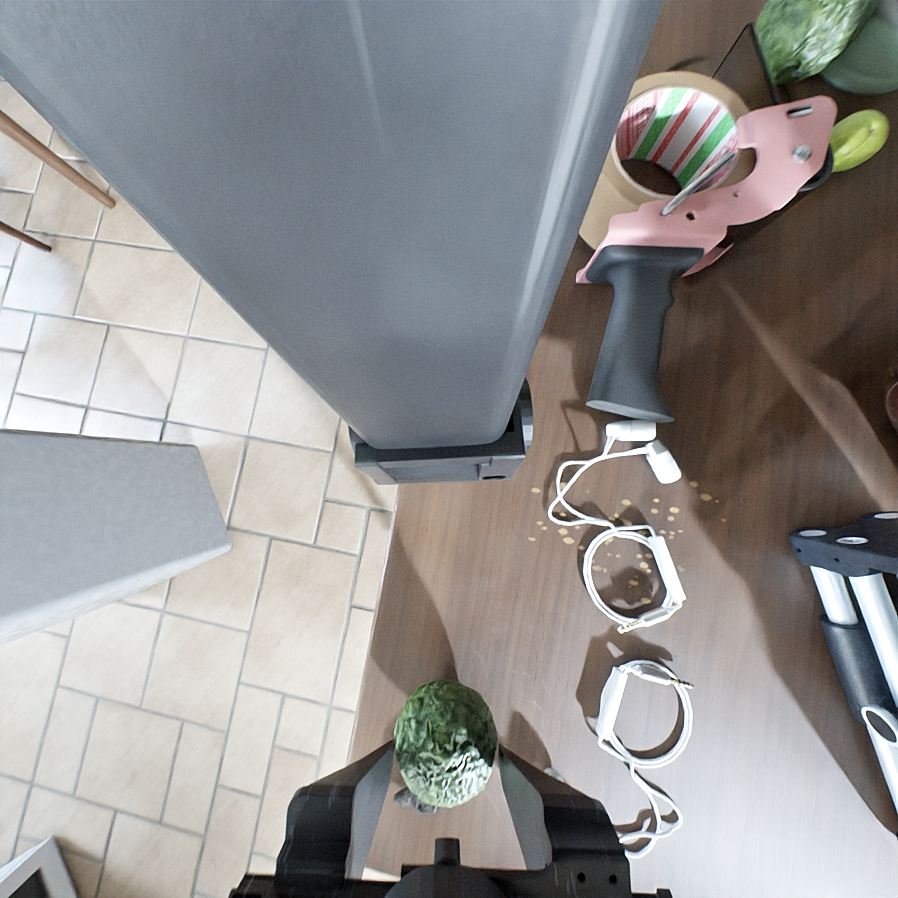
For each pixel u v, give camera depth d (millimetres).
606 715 234
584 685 244
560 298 271
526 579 253
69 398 1126
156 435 1089
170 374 1106
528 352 64
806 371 252
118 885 969
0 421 1137
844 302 254
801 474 246
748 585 241
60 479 662
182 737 994
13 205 1214
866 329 251
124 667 1027
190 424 1086
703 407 255
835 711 230
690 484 251
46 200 1206
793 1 231
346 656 980
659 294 223
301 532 1024
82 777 1005
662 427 256
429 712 204
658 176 275
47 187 1211
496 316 51
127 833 980
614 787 236
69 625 1053
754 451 249
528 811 165
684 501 250
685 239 210
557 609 250
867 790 224
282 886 139
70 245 1181
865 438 245
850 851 222
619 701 234
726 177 213
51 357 1145
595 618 247
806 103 210
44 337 1154
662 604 245
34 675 1046
